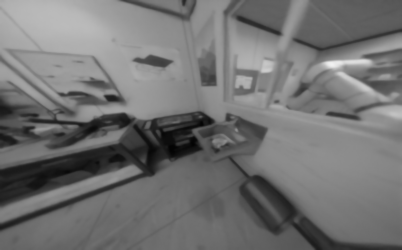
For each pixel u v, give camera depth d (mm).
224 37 657
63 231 730
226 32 646
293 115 490
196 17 858
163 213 817
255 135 716
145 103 1212
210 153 561
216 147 800
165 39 983
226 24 622
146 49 957
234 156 1222
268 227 513
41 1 617
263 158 746
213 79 987
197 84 1396
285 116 478
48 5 633
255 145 713
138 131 1295
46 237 703
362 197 347
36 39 675
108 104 1048
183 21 974
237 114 839
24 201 803
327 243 488
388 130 283
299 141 468
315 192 488
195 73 1300
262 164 783
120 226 748
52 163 607
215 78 945
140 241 672
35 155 567
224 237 678
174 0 873
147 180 1114
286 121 488
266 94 554
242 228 718
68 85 836
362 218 367
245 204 740
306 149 453
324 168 417
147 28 887
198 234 695
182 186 1035
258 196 609
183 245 649
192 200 905
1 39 622
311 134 415
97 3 709
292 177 576
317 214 521
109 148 753
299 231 682
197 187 1020
